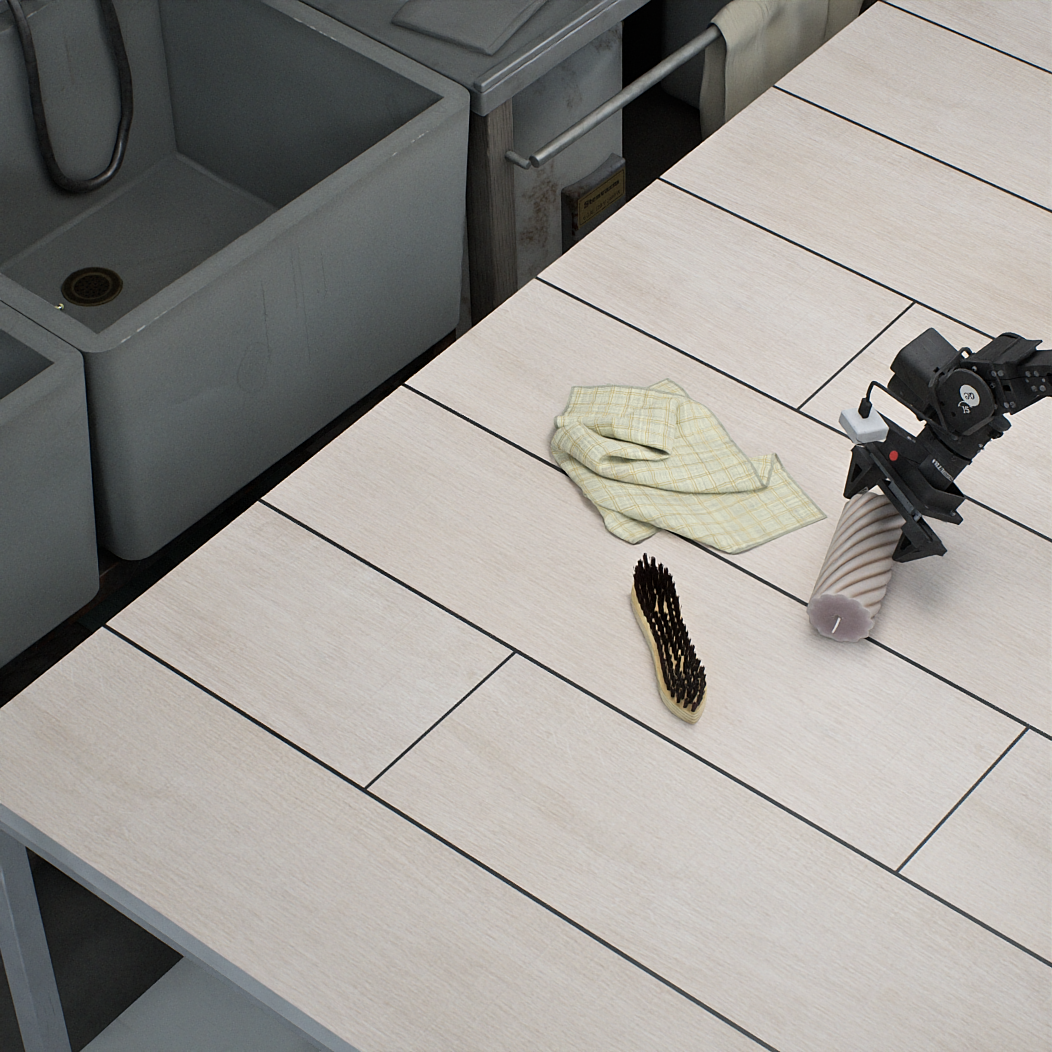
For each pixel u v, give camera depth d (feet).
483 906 8.856
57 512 10.306
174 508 10.870
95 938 11.801
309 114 11.696
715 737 9.320
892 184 11.306
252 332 10.684
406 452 10.280
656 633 9.525
